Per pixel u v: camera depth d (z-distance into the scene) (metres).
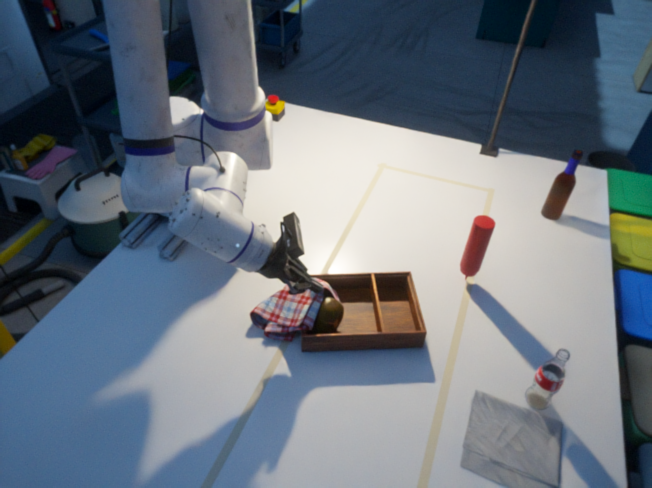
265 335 1.179
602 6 5.651
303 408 1.055
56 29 4.409
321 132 1.871
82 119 2.463
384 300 1.259
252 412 1.045
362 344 1.146
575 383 1.123
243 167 1.105
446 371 1.133
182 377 1.100
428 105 3.870
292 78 4.132
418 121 3.686
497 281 1.343
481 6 5.563
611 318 1.264
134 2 0.903
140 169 1.013
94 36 2.353
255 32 4.153
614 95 4.078
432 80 4.190
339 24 5.046
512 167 1.742
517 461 0.986
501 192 1.634
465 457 0.991
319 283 1.140
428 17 5.269
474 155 1.790
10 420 1.019
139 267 1.336
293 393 1.080
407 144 1.830
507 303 1.287
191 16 1.046
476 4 5.606
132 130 0.985
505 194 1.627
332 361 1.142
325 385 1.096
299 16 4.286
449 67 4.386
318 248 1.412
